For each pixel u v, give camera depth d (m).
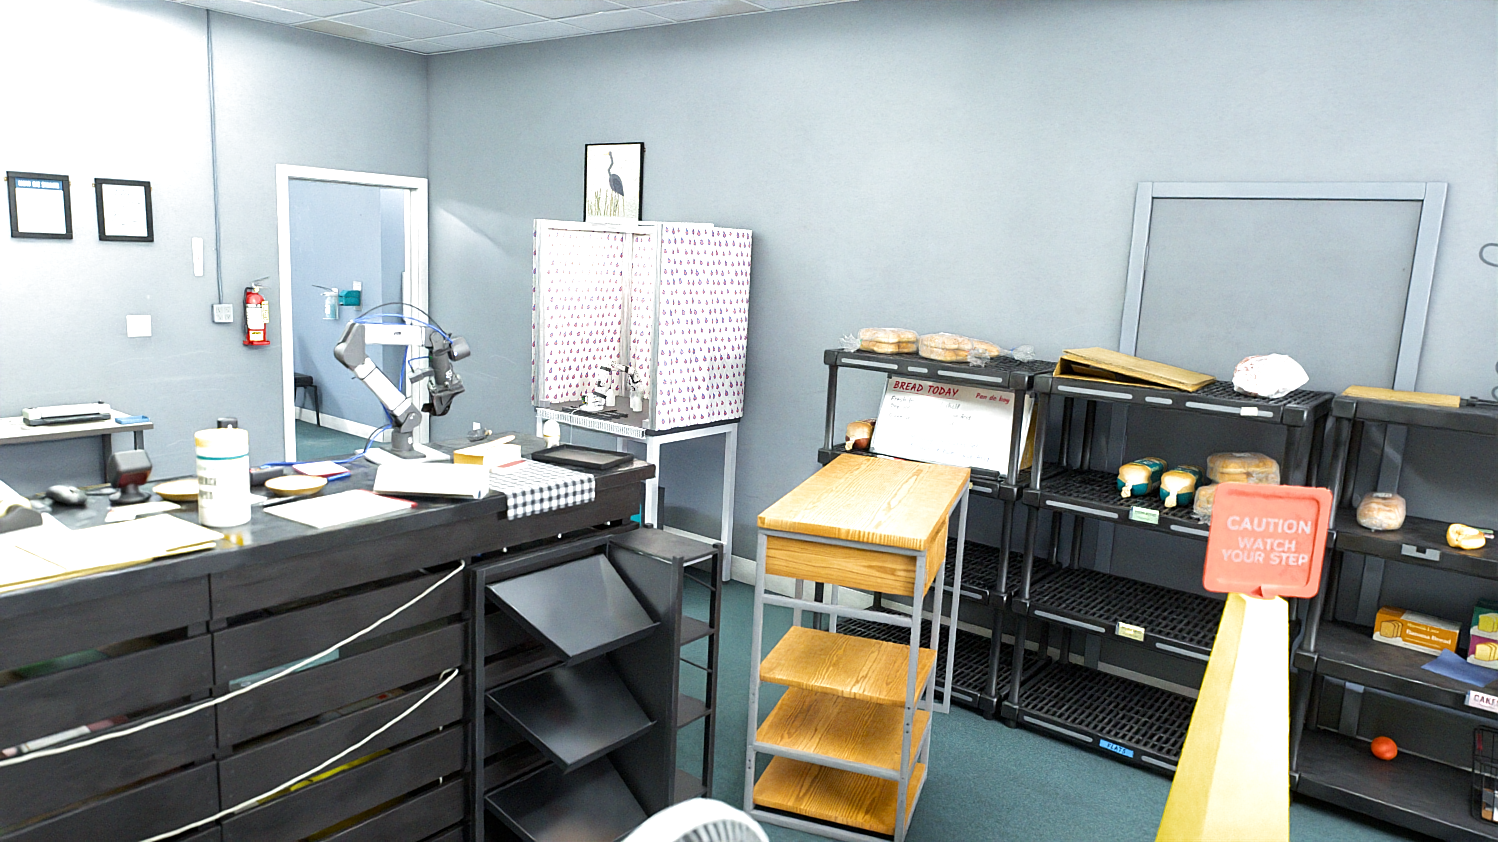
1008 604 3.804
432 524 2.540
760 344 5.113
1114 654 4.142
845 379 4.819
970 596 3.859
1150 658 4.052
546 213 6.003
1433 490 3.406
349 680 2.454
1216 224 3.730
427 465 2.706
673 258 4.561
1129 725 3.682
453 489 2.614
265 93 5.779
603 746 2.807
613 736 2.851
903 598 4.748
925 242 4.480
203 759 2.218
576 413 4.982
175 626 2.109
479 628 2.674
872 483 3.438
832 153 4.729
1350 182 3.441
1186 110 3.757
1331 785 3.262
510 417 6.417
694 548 2.973
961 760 3.562
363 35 6.009
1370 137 3.410
